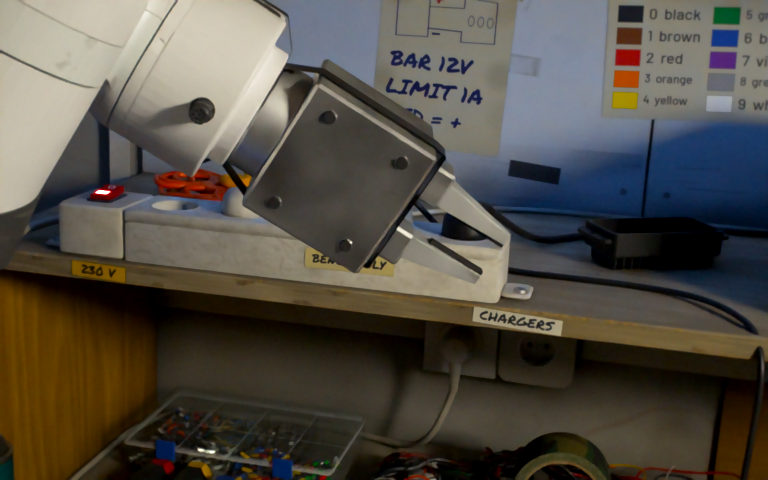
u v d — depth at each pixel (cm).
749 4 109.5
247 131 49.8
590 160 117.1
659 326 82.0
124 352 126.5
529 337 121.5
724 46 111.1
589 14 113.6
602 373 123.3
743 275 97.3
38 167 41.8
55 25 38.5
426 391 129.1
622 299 88.3
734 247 107.4
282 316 129.4
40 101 39.8
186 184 108.3
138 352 130.2
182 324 135.0
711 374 118.5
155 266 91.5
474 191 121.1
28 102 39.4
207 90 47.6
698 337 81.4
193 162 49.7
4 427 102.9
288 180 50.5
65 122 41.6
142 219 91.3
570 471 122.6
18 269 94.5
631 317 83.8
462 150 120.3
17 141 40.0
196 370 136.0
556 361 119.6
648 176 116.0
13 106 39.2
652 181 116.1
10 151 40.1
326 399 132.5
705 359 118.3
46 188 135.1
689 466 123.3
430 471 116.1
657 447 123.7
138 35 46.9
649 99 114.1
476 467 118.1
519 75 116.9
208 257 90.6
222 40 47.8
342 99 49.1
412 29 118.4
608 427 124.6
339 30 120.5
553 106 116.8
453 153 120.6
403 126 51.4
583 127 116.5
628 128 115.4
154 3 47.1
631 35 113.0
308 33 121.5
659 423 123.0
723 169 114.0
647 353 119.7
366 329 127.2
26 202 42.8
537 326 84.2
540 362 121.6
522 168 119.2
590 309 85.3
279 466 114.4
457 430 129.3
